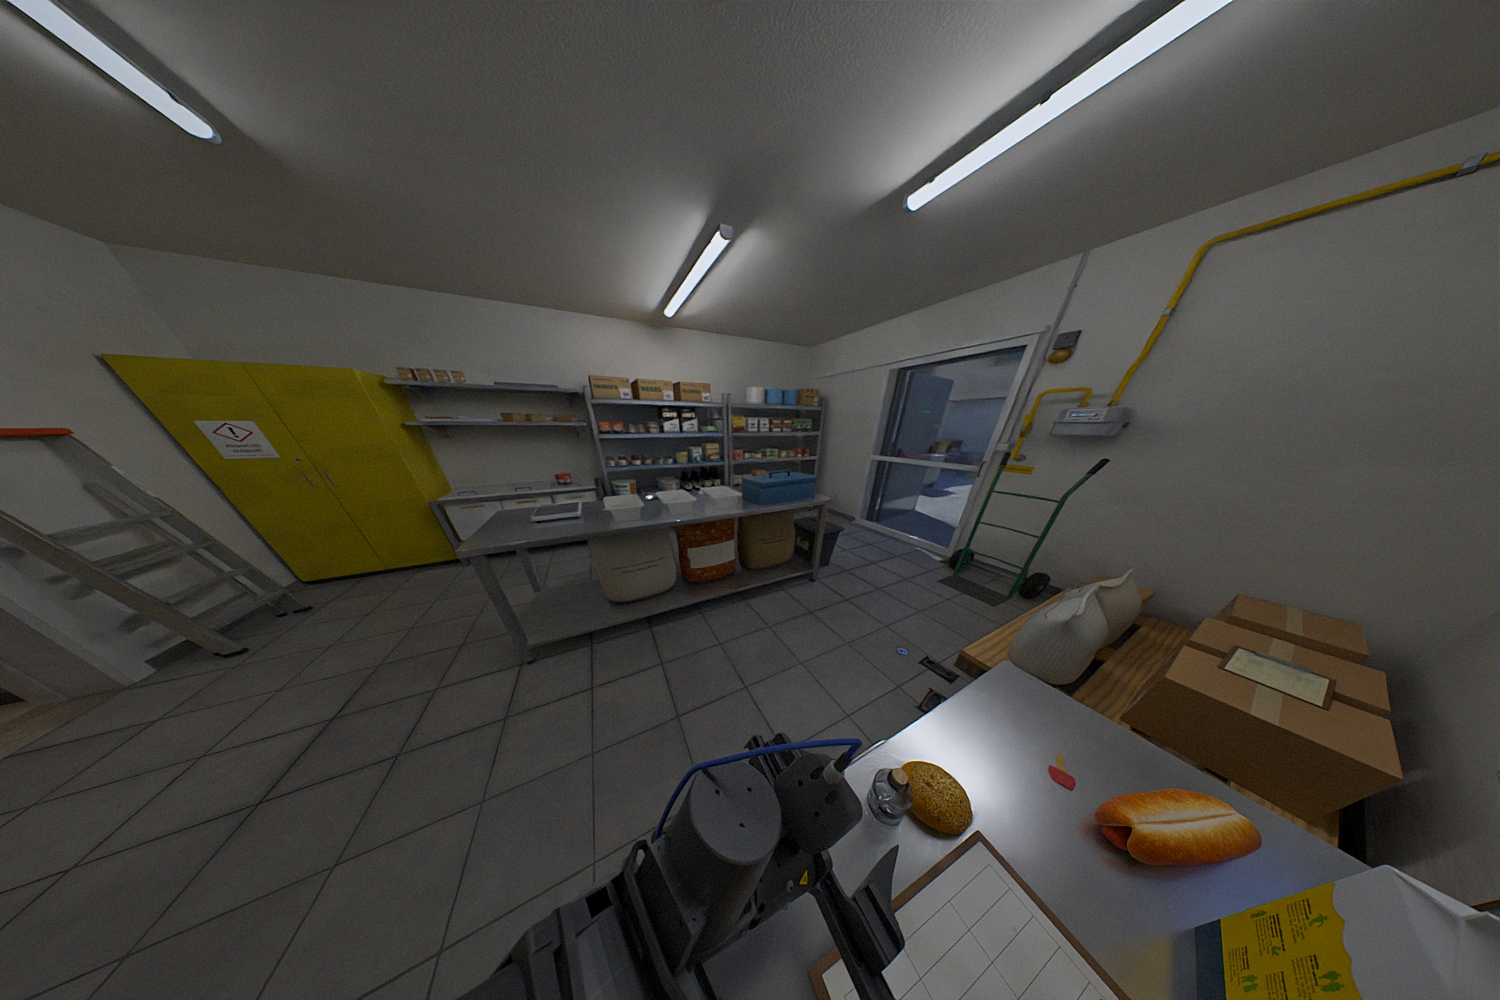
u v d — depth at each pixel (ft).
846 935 0.620
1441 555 3.307
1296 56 2.381
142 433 4.788
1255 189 3.717
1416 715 2.987
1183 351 4.440
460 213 4.172
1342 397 3.575
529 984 0.399
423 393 6.964
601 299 7.019
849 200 3.914
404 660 4.580
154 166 3.422
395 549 7.032
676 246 4.930
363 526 6.610
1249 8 2.108
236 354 5.834
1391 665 3.645
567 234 4.626
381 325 6.484
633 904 0.544
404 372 6.393
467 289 6.516
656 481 10.747
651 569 5.271
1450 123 2.903
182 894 2.297
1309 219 3.532
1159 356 4.630
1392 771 2.141
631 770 3.128
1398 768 2.160
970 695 1.601
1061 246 4.906
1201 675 2.963
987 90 2.627
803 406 10.347
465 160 3.335
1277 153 3.226
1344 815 2.761
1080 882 0.946
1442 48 2.328
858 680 4.239
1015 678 1.709
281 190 3.769
